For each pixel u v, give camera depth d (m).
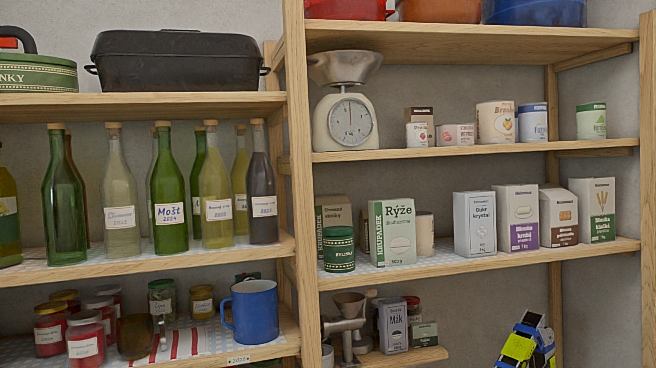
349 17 1.058
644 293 1.238
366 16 1.070
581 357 1.522
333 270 1.074
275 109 1.110
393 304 1.252
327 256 1.082
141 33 0.922
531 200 1.198
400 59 1.330
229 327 1.018
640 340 1.304
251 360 0.972
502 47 1.244
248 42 0.985
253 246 1.008
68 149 1.169
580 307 1.511
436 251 1.261
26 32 1.046
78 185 1.179
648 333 1.234
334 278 1.032
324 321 1.175
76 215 1.181
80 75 1.169
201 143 1.257
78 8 1.161
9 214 1.014
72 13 1.158
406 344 1.268
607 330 1.412
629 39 1.230
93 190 1.189
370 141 1.113
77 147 1.175
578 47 1.295
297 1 0.918
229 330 1.108
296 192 0.936
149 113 1.063
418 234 1.185
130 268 0.898
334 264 1.072
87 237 1.191
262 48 1.290
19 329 1.159
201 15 1.242
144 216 1.226
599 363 1.451
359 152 1.016
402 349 1.265
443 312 1.486
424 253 1.189
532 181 1.557
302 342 0.969
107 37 0.905
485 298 1.527
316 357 0.964
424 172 1.445
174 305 1.179
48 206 1.163
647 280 1.227
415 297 1.401
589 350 1.487
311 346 0.960
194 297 1.219
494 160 1.513
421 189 1.445
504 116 1.151
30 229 1.155
